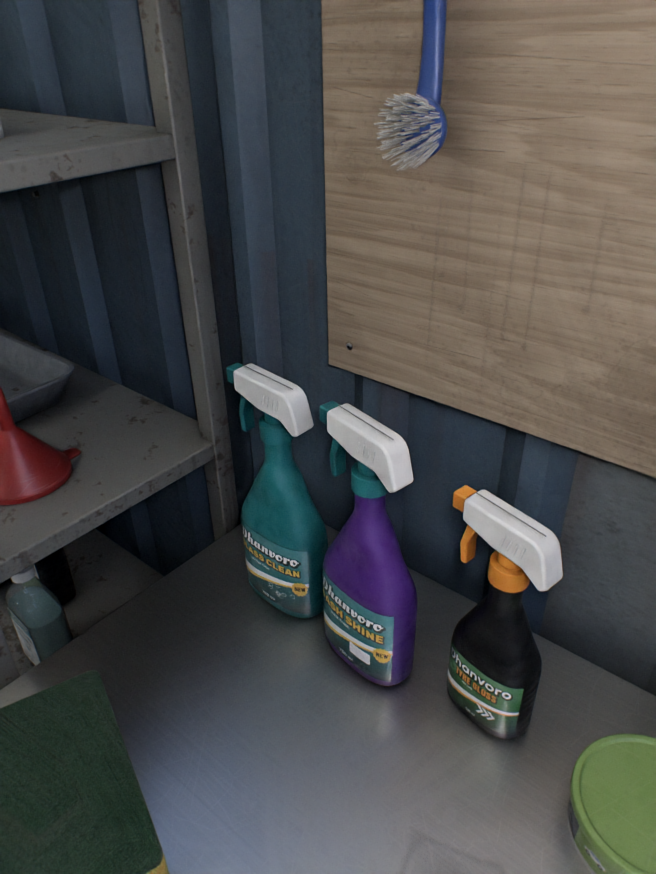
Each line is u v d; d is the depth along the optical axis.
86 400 1.004
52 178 0.613
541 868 0.509
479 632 0.568
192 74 0.732
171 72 0.667
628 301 0.495
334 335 0.703
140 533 1.296
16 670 0.765
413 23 0.510
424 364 0.643
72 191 0.959
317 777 0.573
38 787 0.513
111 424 0.943
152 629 0.716
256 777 0.574
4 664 0.749
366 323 0.668
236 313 0.856
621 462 0.553
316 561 0.681
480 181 0.529
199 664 0.676
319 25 0.608
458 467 0.726
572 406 0.561
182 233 0.752
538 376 0.569
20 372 1.071
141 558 1.328
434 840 0.528
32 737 0.549
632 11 0.418
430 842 0.527
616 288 0.496
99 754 0.535
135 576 1.255
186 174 0.721
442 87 0.516
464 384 0.622
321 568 0.692
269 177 0.722
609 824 0.495
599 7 0.429
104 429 0.932
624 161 0.457
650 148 0.444
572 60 0.451
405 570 0.597
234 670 0.669
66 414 0.970
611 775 0.527
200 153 0.776
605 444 0.556
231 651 0.689
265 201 0.734
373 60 0.544
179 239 0.759
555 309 0.534
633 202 0.464
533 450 0.625
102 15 0.748
